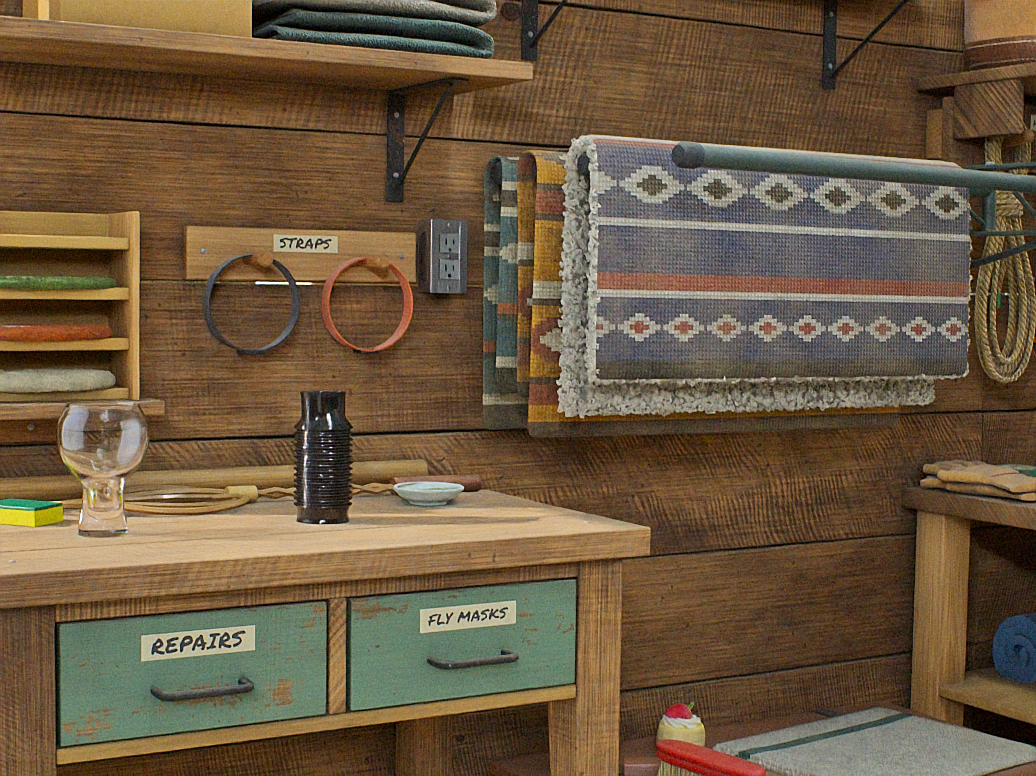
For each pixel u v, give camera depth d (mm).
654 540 2763
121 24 2044
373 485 2318
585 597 2058
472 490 2390
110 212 2267
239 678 1832
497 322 2451
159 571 1746
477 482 2386
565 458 2665
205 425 2355
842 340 2439
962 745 2612
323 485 2038
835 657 2982
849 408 2641
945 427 3085
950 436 3093
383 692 1924
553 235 2343
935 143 2992
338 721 1900
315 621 1875
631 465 2730
